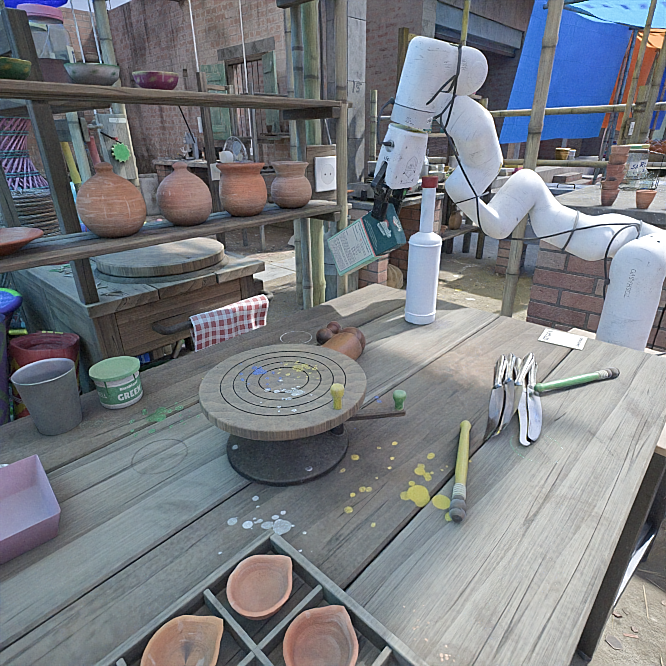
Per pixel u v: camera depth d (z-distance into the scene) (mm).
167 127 7128
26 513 465
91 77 635
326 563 406
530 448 550
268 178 5835
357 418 557
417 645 340
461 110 902
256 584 374
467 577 392
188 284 1147
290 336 865
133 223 725
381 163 820
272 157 5661
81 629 355
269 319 2978
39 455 550
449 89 771
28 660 335
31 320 1489
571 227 954
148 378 722
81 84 598
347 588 392
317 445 539
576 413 616
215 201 4616
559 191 3319
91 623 359
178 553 418
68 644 345
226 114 5912
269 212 960
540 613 362
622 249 887
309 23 1011
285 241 5167
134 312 1070
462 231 4038
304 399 486
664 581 1216
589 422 597
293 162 1018
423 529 439
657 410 621
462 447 531
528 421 587
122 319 1053
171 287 1114
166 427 599
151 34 6632
